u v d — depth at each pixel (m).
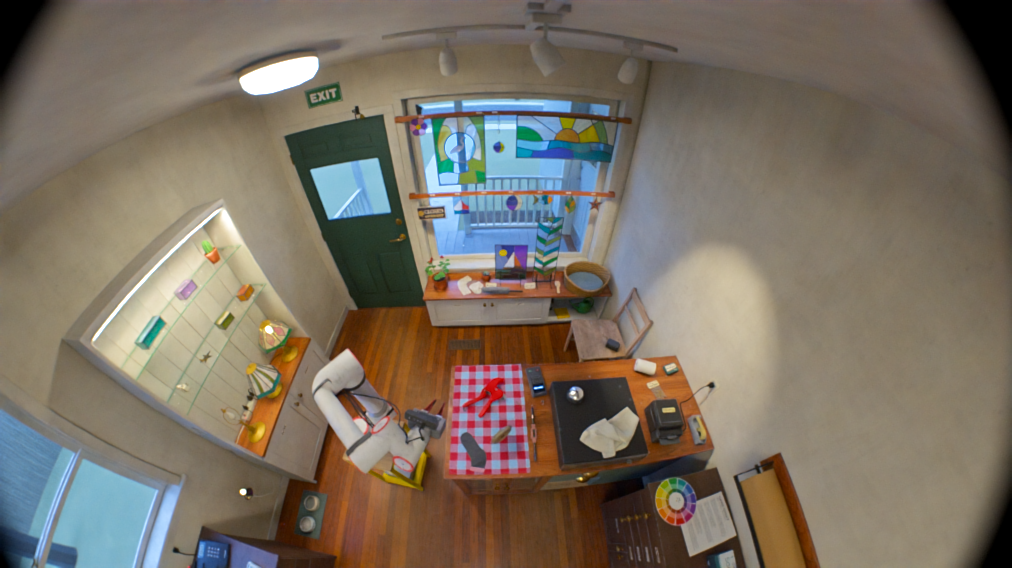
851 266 0.505
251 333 1.604
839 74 0.268
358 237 2.437
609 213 2.320
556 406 1.262
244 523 1.249
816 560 0.448
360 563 1.450
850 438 0.474
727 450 1.057
